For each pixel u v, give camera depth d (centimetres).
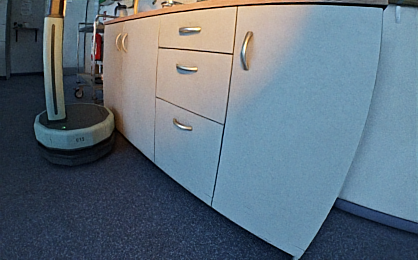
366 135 59.7
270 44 46.3
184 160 73.5
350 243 44.4
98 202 65.5
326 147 36.9
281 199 44.7
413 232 35.9
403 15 46.4
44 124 80.5
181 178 76.0
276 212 45.6
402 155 47.6
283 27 43.4
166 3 94.2
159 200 73.9
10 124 108.2
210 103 62.0
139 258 44.3
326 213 35.3
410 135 45.9
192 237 55.8
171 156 79.7
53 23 76.8
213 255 48.3
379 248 37.2
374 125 57.4
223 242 54.0
